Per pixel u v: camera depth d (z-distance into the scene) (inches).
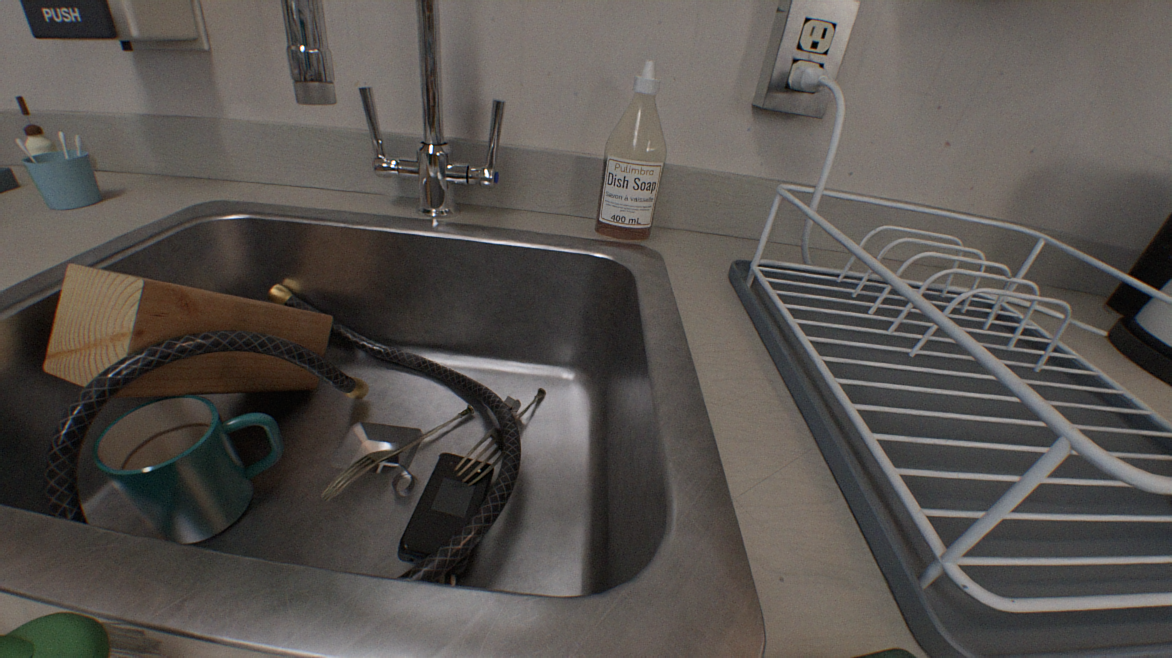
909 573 6.87
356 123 20.67
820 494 9.02
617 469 14.36
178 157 21.00
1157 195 20.48
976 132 19.61
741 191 21.22
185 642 5.42
